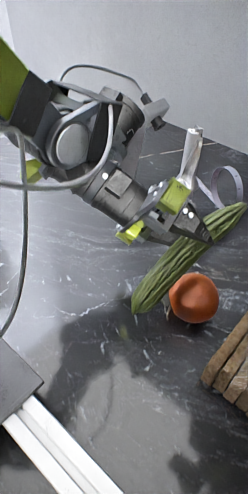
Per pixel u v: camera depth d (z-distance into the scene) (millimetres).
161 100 430
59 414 387
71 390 406
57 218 618
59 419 383
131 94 1116
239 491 340
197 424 382
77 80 1250
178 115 1038
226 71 867
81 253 560
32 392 359
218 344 451
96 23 1056
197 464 355
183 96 990
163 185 329
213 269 542
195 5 832
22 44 1348
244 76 844
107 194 376
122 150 381
